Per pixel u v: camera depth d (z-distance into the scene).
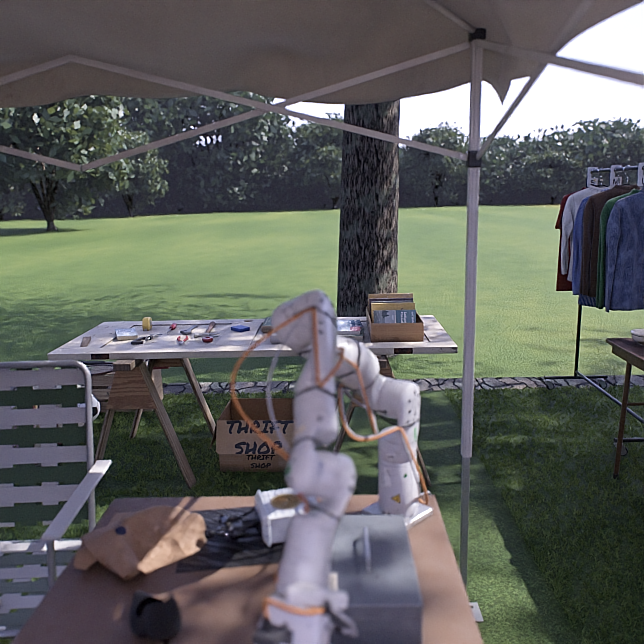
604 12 1.140
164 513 1.446
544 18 1.370
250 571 1.291
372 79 1.829
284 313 1.096
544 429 3.779
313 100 1.886
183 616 1.158
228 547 1.379
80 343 3.204
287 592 0.811
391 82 1.840
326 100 1.883
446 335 3.173
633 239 3.366
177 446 3.144
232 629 1.120
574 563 2.437
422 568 1.286
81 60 1.791
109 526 1.408
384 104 6.868
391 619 1.049
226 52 1.719
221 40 1.622
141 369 3.033
